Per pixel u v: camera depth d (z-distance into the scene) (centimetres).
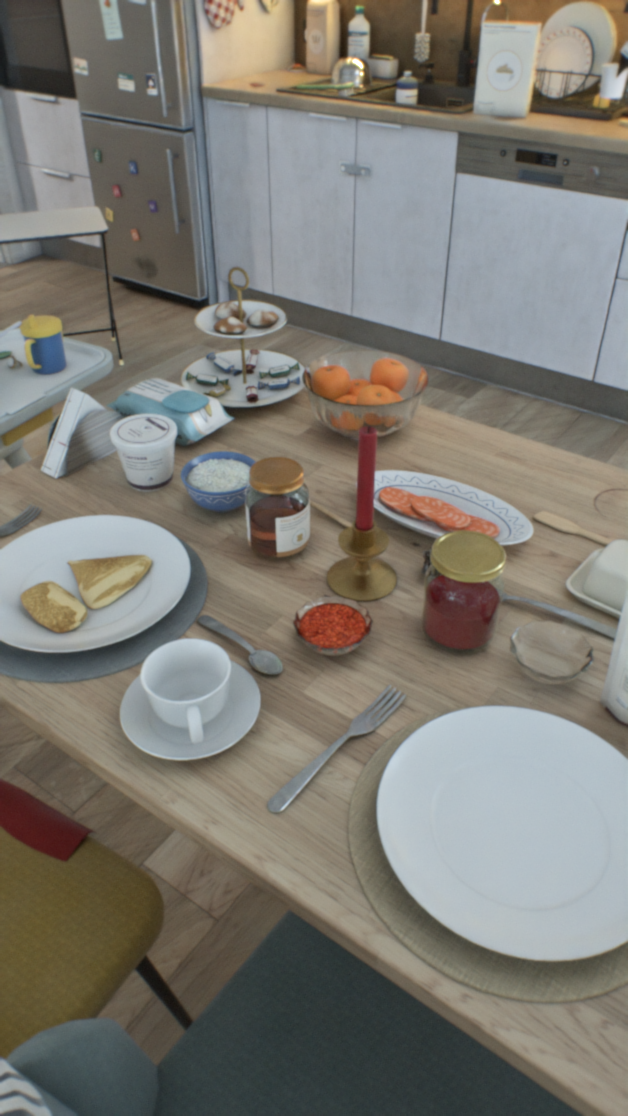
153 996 137.2
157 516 116.1
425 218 290.2
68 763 174.6
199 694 88.0
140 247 365.3
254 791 79.8
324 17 320.0
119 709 88.0
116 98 330.7
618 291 263.7
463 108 272.2
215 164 332.2
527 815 76.5
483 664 93.2
